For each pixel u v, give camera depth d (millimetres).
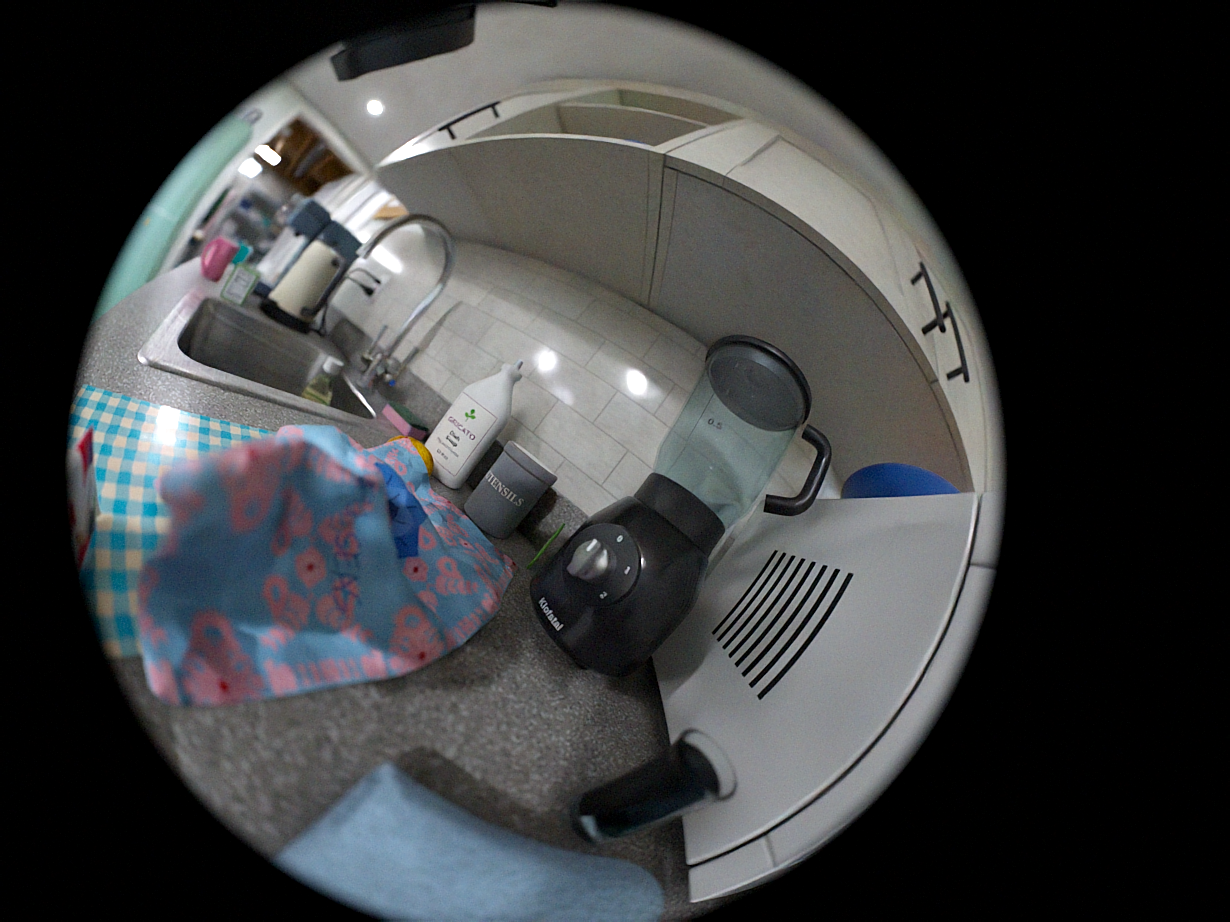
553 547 420
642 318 442
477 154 239
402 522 180
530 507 357
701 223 195
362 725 62
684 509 211
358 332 604
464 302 546
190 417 78
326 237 416
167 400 57
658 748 133
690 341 416
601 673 193
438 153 250
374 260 695
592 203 269
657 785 51
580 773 91
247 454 54
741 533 290
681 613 195
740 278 227
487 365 511
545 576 250
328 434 140
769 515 248
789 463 351
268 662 52
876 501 89
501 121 213
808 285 148
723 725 104
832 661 64
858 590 75
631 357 442
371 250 290
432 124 517
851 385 182
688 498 212
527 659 175
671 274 316
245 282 224
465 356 527
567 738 117
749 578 214
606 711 159
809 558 144
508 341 505
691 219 199
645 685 226
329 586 103
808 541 156
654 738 145
